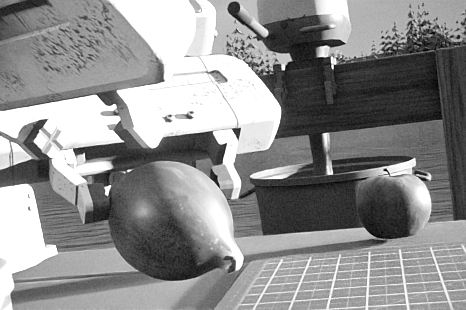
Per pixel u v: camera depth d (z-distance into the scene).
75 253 0.857
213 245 0.411
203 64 0.520
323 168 2.172
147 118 0.361
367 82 2.033
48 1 0.290
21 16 0.304
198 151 0.498
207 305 0.548
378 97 2.029
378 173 2.137
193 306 0.550
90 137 0.447
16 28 0.312
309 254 0.654
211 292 0.586
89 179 0.553
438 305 0.455
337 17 2.024
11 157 0.433
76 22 0.290
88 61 0.307
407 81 2.006
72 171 0.434
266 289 0.547
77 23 0.290
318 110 2.073
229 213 0.427
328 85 1.987
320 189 2.139
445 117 1.953
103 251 0.845
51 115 0.453
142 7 0.286
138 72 0.301
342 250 0.682
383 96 2.025
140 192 0.412
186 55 0.547
